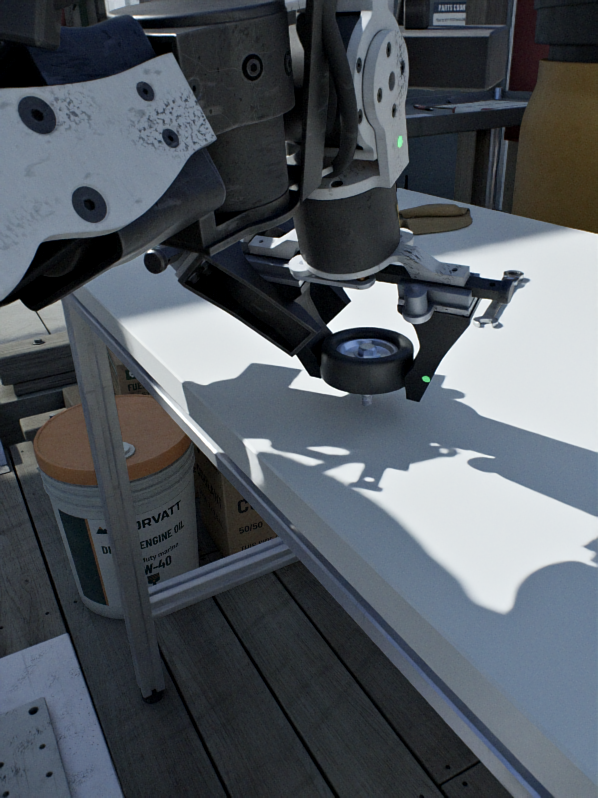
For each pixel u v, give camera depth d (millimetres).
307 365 467
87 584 1387
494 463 398
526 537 339
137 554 1087
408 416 451
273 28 239
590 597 302
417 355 410
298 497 380
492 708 269
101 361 936
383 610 327
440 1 3699
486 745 298
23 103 177
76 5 7201
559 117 1153
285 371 519
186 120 212
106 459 996
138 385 1643
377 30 298
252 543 1514
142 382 653
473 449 412
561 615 293
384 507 365
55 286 254
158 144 203
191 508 1410
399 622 316
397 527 349
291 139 333
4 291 165
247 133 252
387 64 301
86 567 1357
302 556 422
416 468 396
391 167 331
